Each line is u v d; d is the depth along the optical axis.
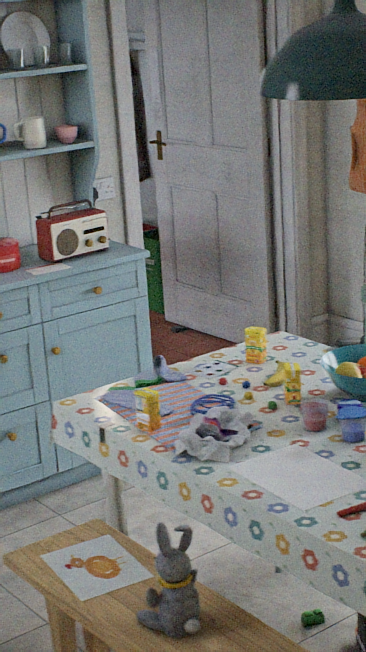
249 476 2.693
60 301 4.155
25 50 4.296
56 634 3.050
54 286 4.117
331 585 2.393
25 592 3.696
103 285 4.256
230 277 5.834
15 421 4.142
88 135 4.393
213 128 5.648
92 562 2.953
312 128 5.356
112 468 3.033
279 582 3.662
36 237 4.532
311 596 3.572
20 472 4.204
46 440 4.243
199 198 5.863
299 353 3.500
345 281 5.540
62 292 4.152
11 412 4.124
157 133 5.991
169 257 6.189
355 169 5.204
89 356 4.288
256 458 2.787
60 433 3.233
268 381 3.219
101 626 2.669
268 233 5.541
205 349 5.877
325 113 5.375
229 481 2.676
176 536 3.992
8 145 4.369
